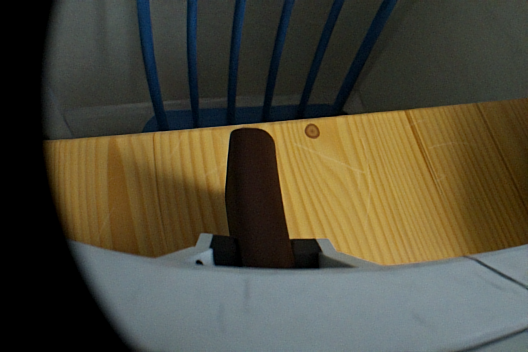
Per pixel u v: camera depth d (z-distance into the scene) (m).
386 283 0.071
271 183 0.103
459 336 0.052
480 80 0.651
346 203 0.198
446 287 0.072
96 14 0.383
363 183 0.211
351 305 0.059
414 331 0.053
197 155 0.162
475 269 0.083
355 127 0.229
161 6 0.469
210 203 0.153
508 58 0.597
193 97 0.385
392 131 0.243
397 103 0.865
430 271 0.080
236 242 0.102
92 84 0.489
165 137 0.154
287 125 0.203
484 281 0.076
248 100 0.818
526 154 0.302
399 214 0.212
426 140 0.254
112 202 0.117
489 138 0.289
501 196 0.262
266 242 0.090
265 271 0.067
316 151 0.205
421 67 0.783
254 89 0.808
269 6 0.608
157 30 0.504
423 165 0.241
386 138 0.237
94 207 0.108
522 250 0.097
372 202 0.207
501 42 0.606
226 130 0.179
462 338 0.051
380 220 0.203
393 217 0.208
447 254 0.212
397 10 0.783
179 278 0.051
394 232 0.203
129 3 0.418
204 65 0.651
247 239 0.088
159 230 0.128
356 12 0.734
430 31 0.752
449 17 0.703
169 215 0.136
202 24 0.558
